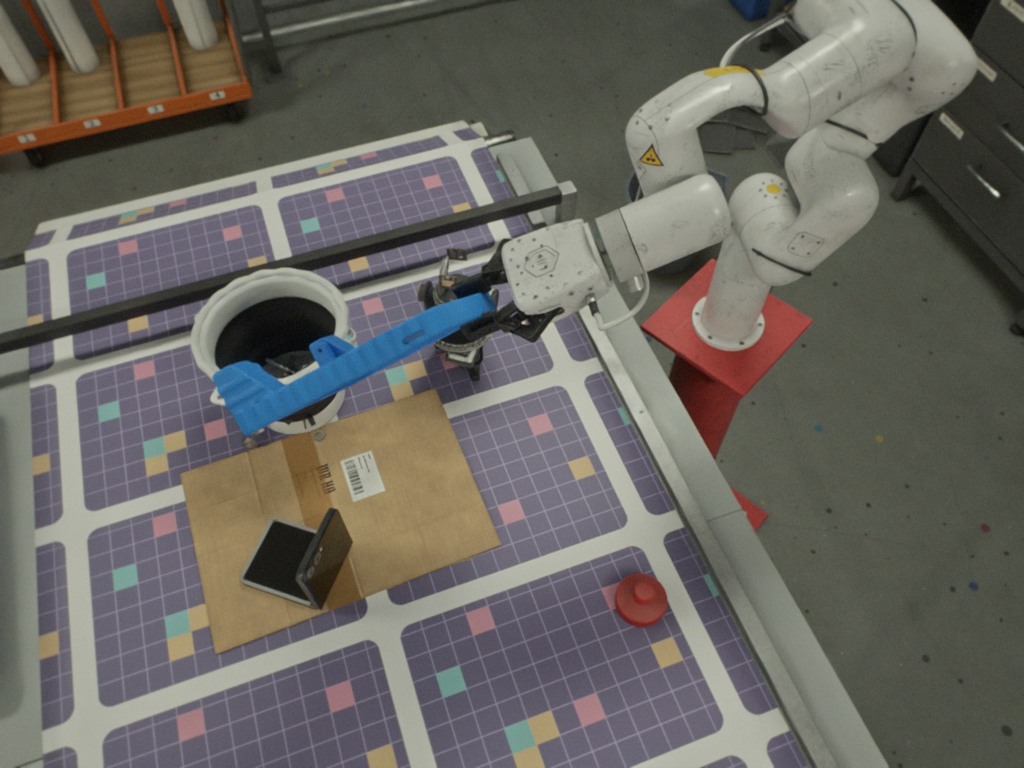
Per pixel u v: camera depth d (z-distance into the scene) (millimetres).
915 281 2581
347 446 1267
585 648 1093
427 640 1102
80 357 1376
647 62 3230
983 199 2406
